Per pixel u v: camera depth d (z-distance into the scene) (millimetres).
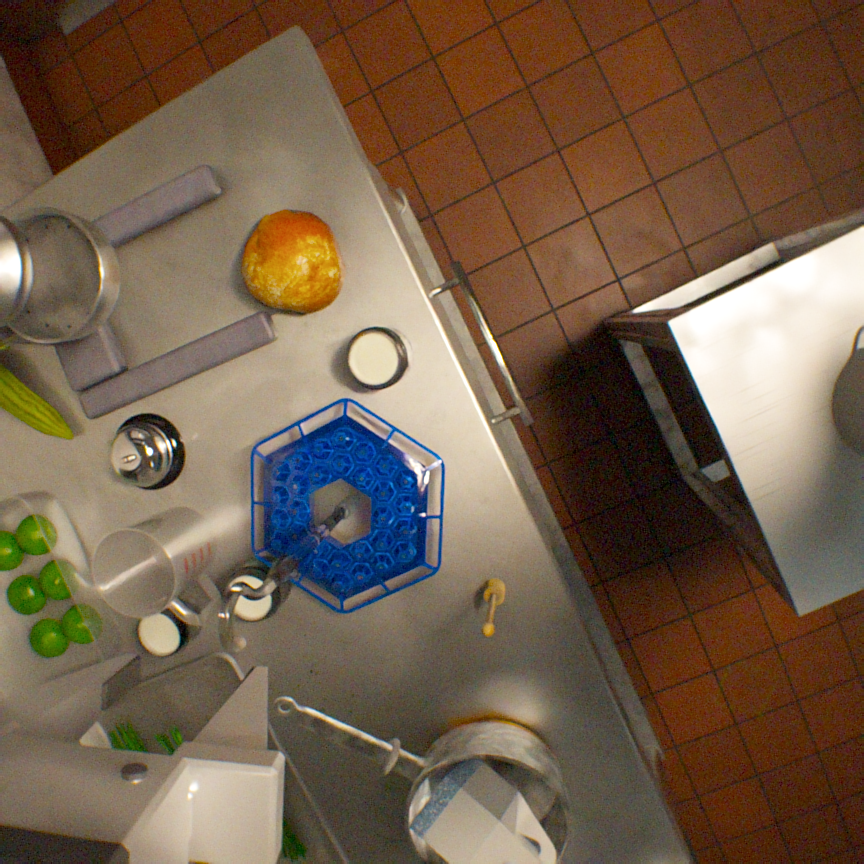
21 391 762
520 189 1548
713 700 1638
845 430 778
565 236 1547
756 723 1629
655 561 1614
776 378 796
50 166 1554
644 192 1507
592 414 1591
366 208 705
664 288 1529
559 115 1512
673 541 1602
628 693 1452
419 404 724
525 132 1529
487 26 1509
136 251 749
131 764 161
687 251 1510
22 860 123
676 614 1624
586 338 1570
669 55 1459
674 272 1521
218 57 1610
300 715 684
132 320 761
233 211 726
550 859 691
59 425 773
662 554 1610
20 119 1516
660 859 753
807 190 1453
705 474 1392
